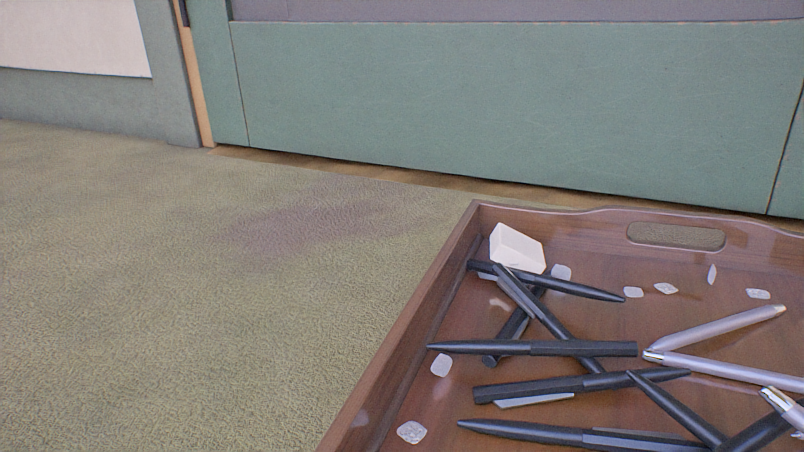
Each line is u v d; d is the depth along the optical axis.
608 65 0.614
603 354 0.356
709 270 0.476
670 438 0.303
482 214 0.538
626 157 0.645
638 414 0.329
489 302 0.443
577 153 0.669
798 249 0.453
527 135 0.689
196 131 0.963
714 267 0.456
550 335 0.401
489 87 0.687
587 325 0.411
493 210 0.532
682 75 0.584
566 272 0.465
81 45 1.028
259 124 0.893
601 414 0.330
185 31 0.892
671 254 0.490
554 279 0.429
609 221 0.497
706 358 0.372
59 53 1.065
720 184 0.610
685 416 0.298
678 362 0.360
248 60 0.850
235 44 0.849
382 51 0.736
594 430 0.306
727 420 0.322
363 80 0.768
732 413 0.327
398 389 0.349
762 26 0.537
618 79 0.615
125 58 0.984
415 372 0.367
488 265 0.469
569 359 0.376
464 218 0.502
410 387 0.357
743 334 0.394
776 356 0.372
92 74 1.056
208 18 0.853
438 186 0.758
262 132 0.897
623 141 0.639
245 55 0.849
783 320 0.408
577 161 0.673
